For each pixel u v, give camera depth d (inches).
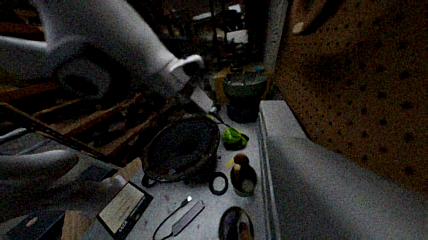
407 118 3.42
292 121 10.43
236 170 7.46
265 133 10.22
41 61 6.23
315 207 2.63
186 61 6.52
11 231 27.43
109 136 46.75
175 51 80.13
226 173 14.06
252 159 15.23
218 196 11.92
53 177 11.90
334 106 6.55
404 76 3.52
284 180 4.71
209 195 12.12
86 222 16.46
